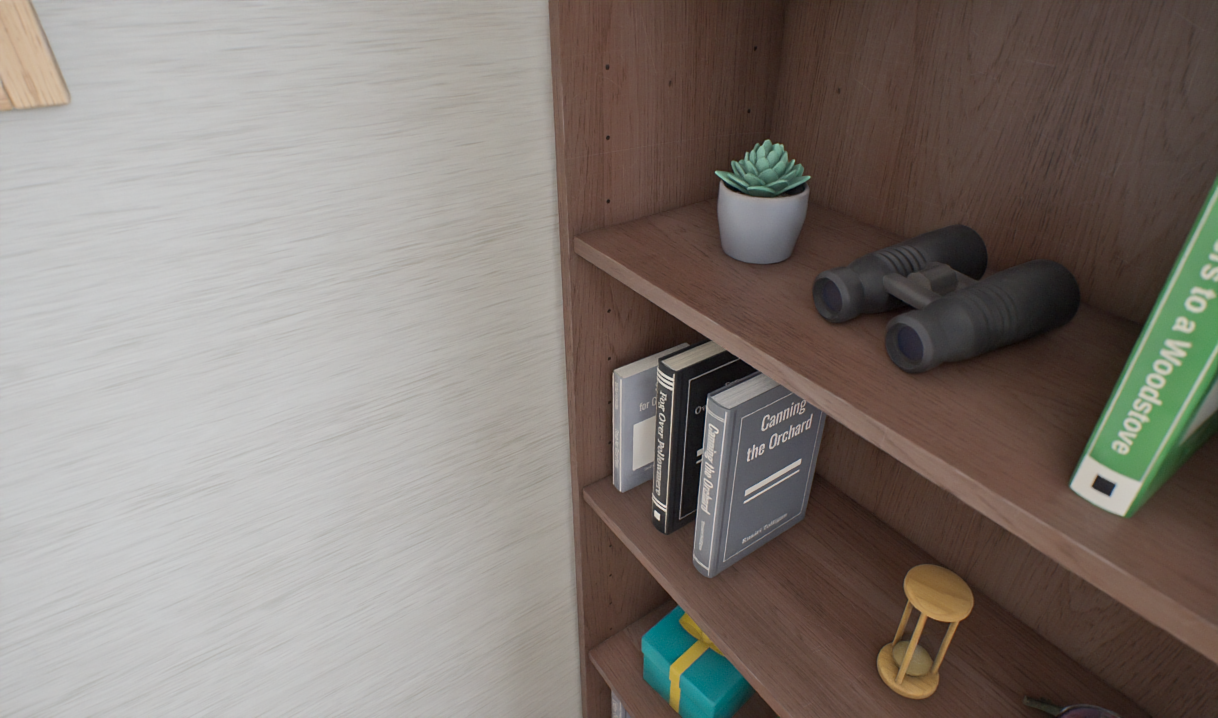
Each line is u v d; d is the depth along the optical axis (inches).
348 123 22.05
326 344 24.92
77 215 19.01
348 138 22.25
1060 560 13.74
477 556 34.68
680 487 30.28
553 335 31.09
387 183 23.63
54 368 20.29
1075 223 21.45
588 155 25.68
